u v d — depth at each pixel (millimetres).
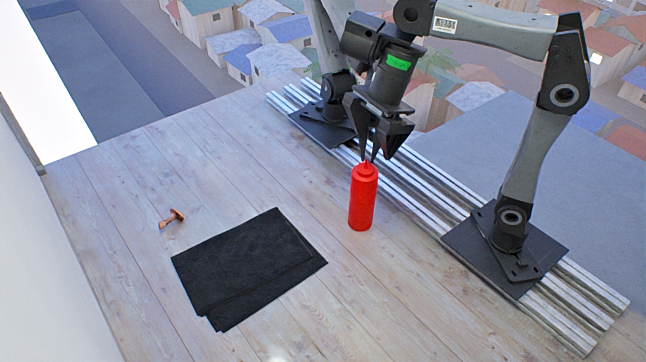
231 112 1291
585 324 805
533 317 814
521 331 801
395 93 739
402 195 1011
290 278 875
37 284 388
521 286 829
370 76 922
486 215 945
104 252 920
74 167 1111
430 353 770
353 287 866
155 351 767
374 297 850
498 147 2436
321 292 857
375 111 744
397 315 823
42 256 496
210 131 1224
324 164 1129
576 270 869
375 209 1017
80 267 886
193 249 918
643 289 1780
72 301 537
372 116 907
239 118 1270
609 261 1881
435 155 2380
